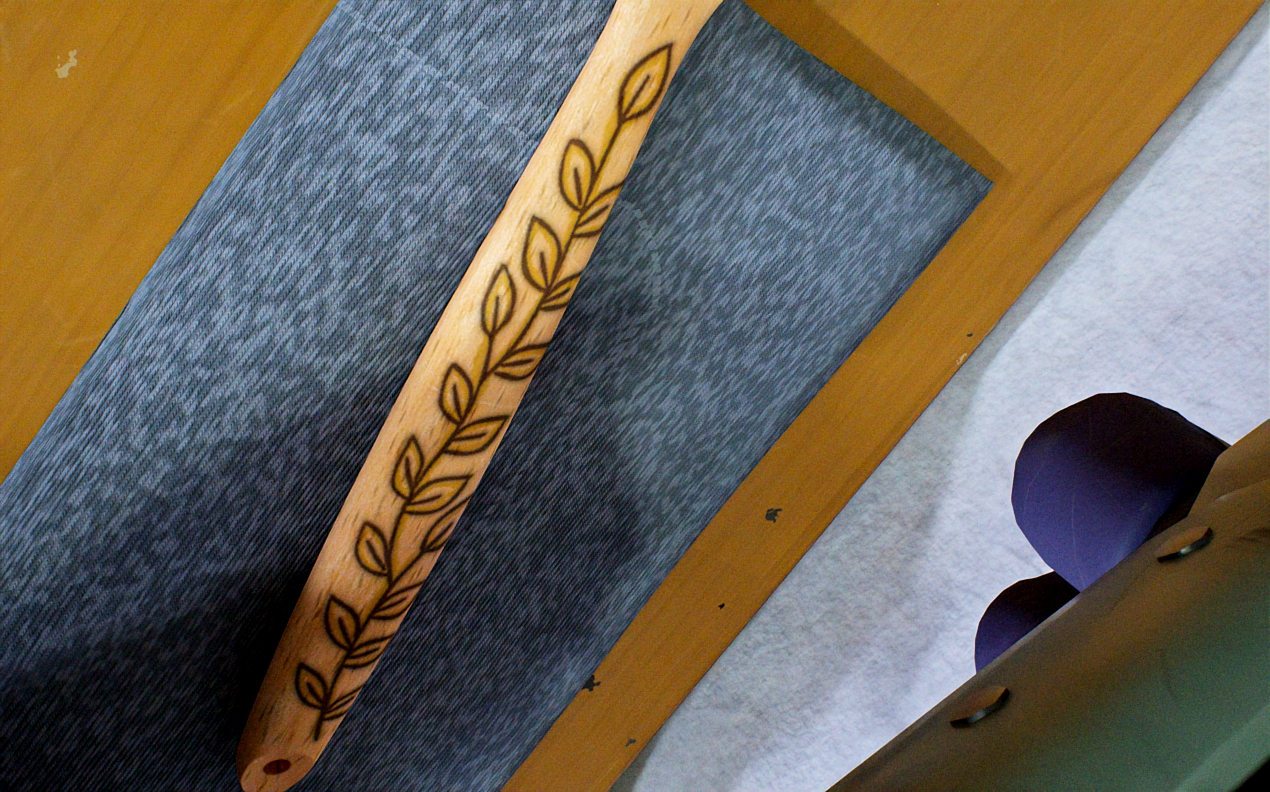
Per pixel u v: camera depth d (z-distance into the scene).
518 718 0.351
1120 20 0.321
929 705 0.345
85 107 0.234
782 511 0.357
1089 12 0.315
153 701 0.300
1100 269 0.358
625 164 0.269
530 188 0.264
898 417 0.358
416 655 0.325
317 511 0.293
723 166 0.291
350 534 0.285
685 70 0.275
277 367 0.272
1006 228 0.339
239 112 0.245
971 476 0.361
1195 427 0.102
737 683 0.388
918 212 0.320
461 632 0.327
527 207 0.265
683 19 0.259
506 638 0.334
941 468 0.368
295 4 0.239
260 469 0.282
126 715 0.299
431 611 0.320
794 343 0.325
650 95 0.264
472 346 0.273
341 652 0.295
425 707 0.334
